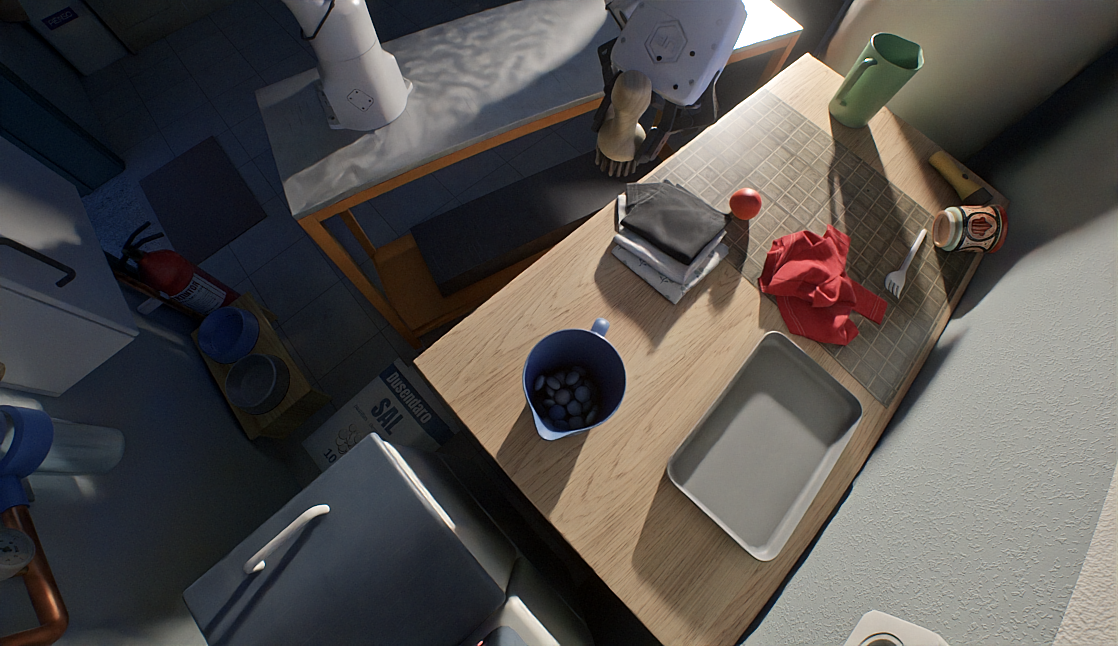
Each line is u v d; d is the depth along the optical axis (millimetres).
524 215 1384
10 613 415
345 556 493
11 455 445
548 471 567
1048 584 262
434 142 748
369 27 625
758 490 564
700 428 595
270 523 501
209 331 1287
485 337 635
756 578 522
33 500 527
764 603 510
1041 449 351
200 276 1319
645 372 625
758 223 738
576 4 935
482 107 787
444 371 612
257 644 447
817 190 777
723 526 543
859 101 793
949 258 735
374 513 514
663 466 575
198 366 1266
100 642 481
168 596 622
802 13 2496
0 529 372
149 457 808
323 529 503
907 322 677
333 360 1493
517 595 532
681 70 358
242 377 1253
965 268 728
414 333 1335
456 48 854
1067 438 335
